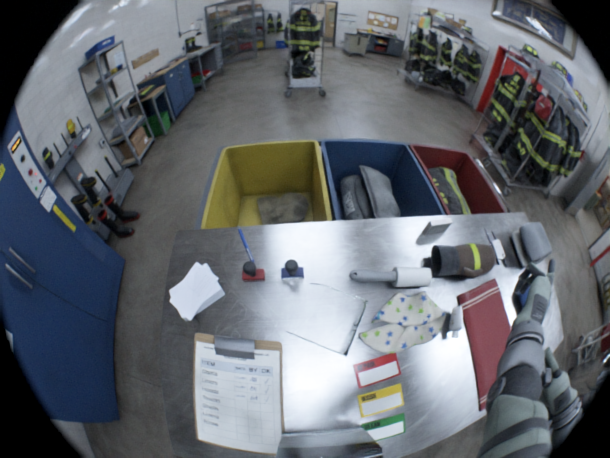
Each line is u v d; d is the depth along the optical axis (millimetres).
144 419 712
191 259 559
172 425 283
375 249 603
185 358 406
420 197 984
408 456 723
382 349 445
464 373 392
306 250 594
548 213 2059
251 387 386
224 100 3069
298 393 390
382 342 455
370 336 456
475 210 1102
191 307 466
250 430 319
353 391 394
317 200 1022
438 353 436
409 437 306
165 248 1540
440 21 2300
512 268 568
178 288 489
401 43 5628
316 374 418
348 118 2697
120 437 471
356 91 3340
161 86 2128
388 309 494
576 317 1022
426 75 3591
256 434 315
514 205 2036
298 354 444
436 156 1147
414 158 1010
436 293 530
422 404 360
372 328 482
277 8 4705
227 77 3905
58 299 511
